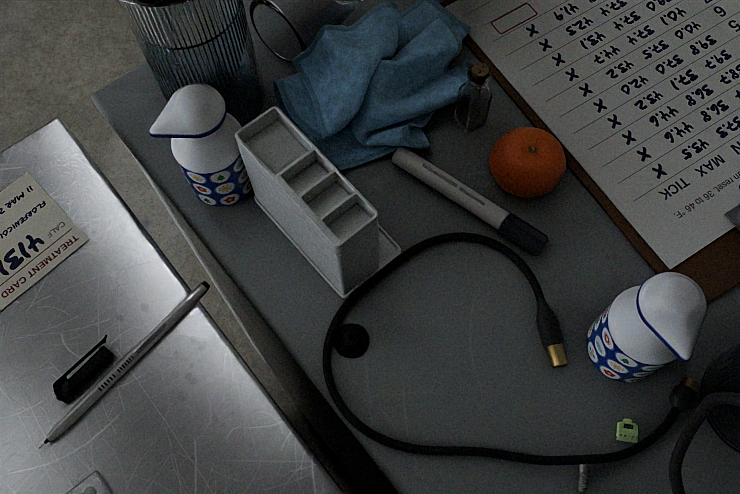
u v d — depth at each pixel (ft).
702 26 1.912
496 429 1.537
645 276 1.663
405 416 1.551
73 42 5.524
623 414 1.545
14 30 5.577
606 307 1.636
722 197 1.720
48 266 1.628
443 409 1.555
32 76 5.410
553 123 1.806
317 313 1.642
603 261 1.678
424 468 1.509
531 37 1.908
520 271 1.672
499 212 1.673
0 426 1.498
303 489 1.441
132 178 5.065
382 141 1.753
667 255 1.666
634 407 1.550
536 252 1.651
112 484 1.451
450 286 1.661
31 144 1.756
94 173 1.722
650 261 1.666
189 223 1.742
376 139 1.764
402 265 1.683
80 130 5.223
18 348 1.561
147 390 1.522
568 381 1.573
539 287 1.625
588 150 1.775
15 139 5.203
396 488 1.503
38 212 1.680
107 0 5.674
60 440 1.485
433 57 1.770
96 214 1.681
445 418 1.548
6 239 1.655
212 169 1.579
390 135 1.737
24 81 5.394
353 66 1.711
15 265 1.630
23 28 5.583
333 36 1.740
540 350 1.601
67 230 1.661
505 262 1.682
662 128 1.795
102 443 1.482
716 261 1.663
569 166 1.764
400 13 1.954
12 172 1.727
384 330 1.624
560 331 1.577
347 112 1.726
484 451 1.501
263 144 1.519
